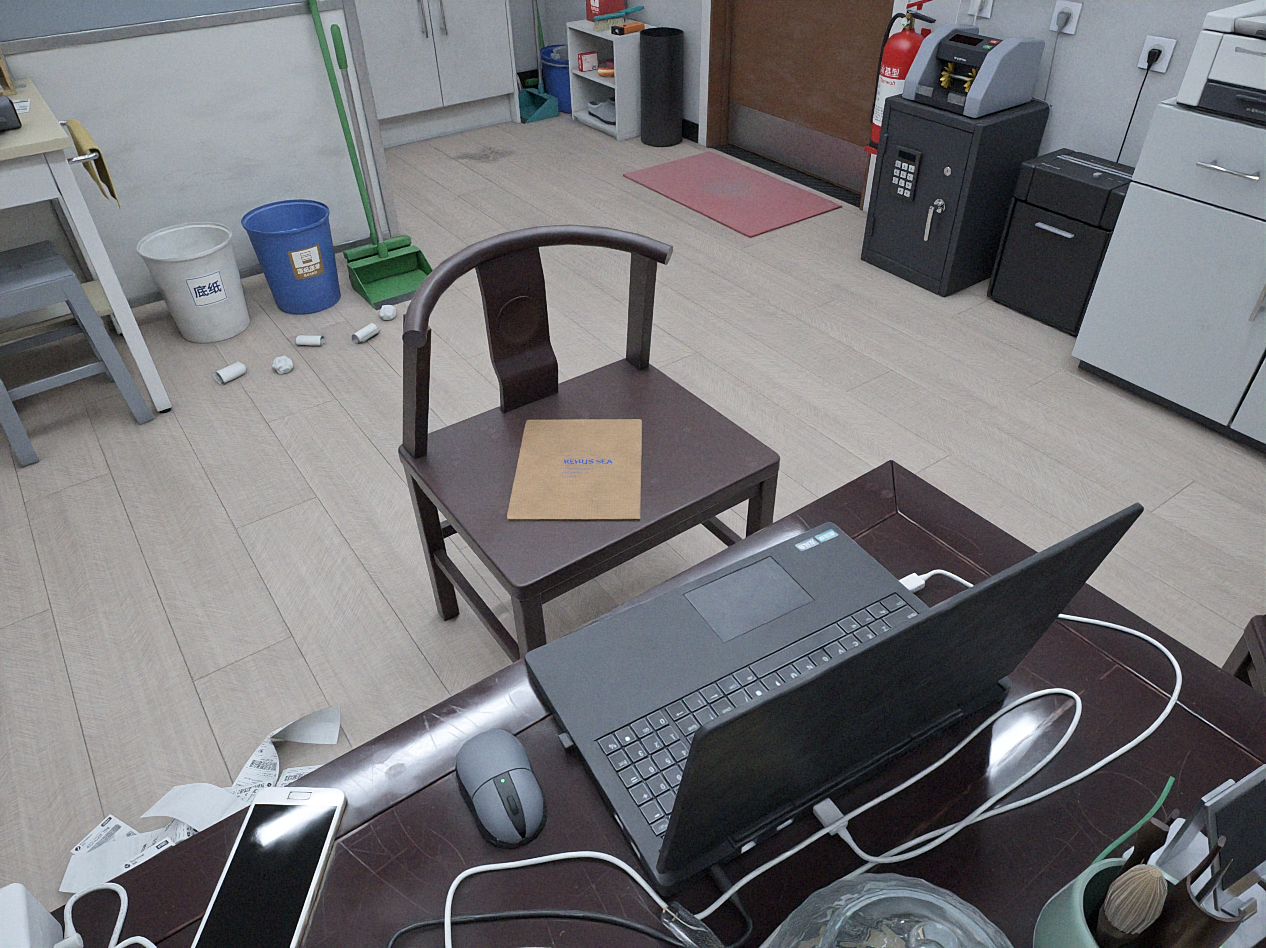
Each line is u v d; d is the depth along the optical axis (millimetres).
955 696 703
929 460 2221
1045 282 2693
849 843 654
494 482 1477
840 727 582
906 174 2831
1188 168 2070
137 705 1662
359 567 1947
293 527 2055
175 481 2198
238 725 1623
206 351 2704
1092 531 565
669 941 608
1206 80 1973
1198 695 767
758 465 1503
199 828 1364
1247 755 720
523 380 1614
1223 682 778
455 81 4169
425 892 641
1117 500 2088
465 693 780
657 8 4066
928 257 2900
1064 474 2168
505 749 694
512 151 4130
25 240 2567
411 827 681
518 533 1375
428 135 4291
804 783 645
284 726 1549
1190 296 2176
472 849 666
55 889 1386
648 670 774
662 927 619
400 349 2696
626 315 2847
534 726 752
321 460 2258
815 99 3617
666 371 2573
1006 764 717
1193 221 2105
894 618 817
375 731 1609
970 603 530
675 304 2901
